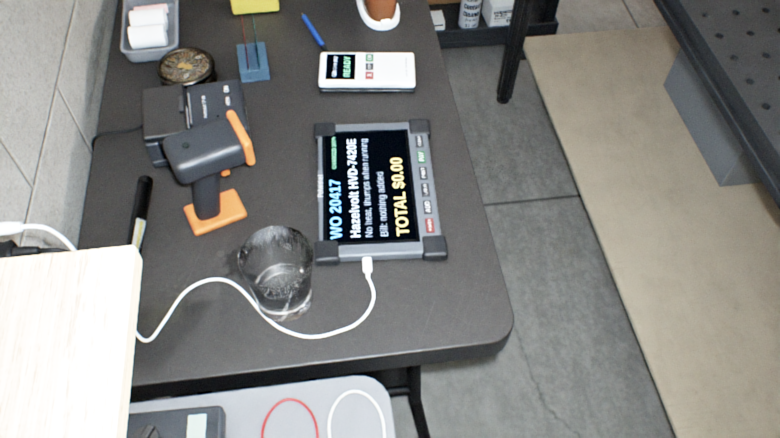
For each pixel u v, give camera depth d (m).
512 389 1.597
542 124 2.117
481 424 1.545
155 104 1.001
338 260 0.907
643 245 1.569
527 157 2.033
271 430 0.783
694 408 1.338
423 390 1.591
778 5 1.047
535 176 1.990
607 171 1.701
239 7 1.217
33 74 0.932
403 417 1.551
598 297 1.751
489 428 1.540
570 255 1.827
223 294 0.888
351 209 0.953
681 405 1.341
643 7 2.484
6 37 0.860
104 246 0.929
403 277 0.910
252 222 0.958
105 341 0.392
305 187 0.998
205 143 0.842
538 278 1.781
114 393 0.374
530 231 1.871
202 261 0.918
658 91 1.879
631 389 1.604
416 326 0.867
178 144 0.840
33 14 0.953
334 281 0.904
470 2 2.086
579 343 1.672
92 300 0.408
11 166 0.838
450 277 0.912
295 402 0.804
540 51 1.969
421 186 0.980
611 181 1.681
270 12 1.240
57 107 1.007
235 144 0.844
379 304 0.885
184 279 0.901
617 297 1.752
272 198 0.985
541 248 1.838
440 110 1.100
